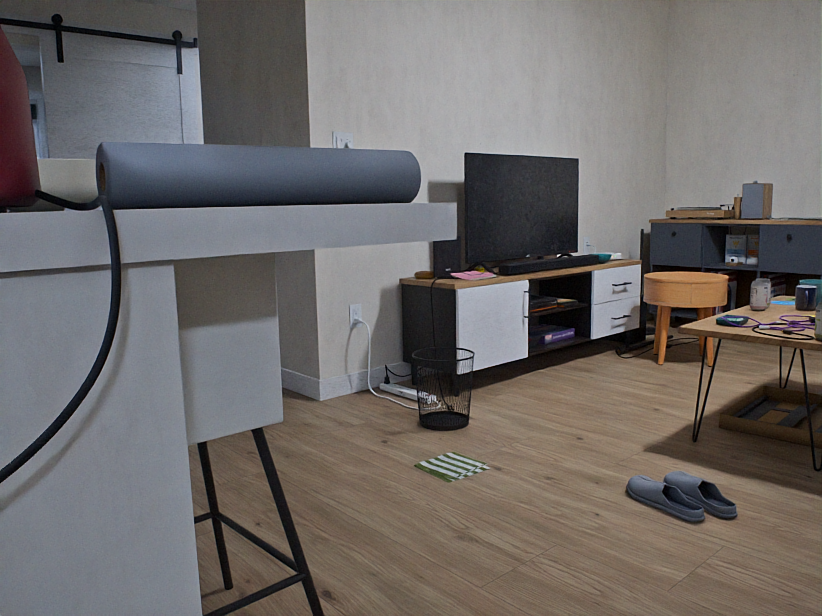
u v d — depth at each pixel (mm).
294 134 3136
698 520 1904
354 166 642
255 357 769
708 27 4754
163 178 541
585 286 3864
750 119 4617
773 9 4413
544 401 3127
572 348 4242
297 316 3300
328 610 1533
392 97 3328
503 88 3849
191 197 562
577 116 4335
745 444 2508
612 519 1945
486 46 3725
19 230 412
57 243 427
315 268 3132
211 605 1557
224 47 3553
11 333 425
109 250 449
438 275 3296
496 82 3806
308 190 619
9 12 4323
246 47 3380
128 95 4837
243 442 2659
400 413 2995
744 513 1953
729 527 1872
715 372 3570
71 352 451
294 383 3369
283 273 3354
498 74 3811
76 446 458
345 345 3291
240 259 744
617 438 2614
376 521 1970
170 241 476
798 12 4300
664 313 3721
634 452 2463
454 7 3539
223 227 502
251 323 761
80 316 452
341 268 3230
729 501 1974
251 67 3364
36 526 446
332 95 3097
